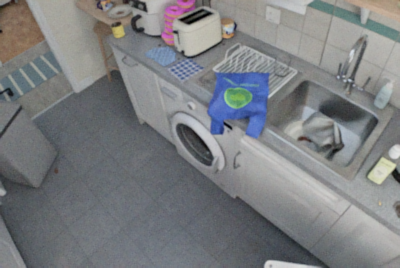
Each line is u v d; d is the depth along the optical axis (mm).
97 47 2704
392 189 953
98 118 2544
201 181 2062
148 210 1939
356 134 1328
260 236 1770
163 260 1710
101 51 2568
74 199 2022
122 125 2467
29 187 2108
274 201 1466
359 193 958
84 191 2063
